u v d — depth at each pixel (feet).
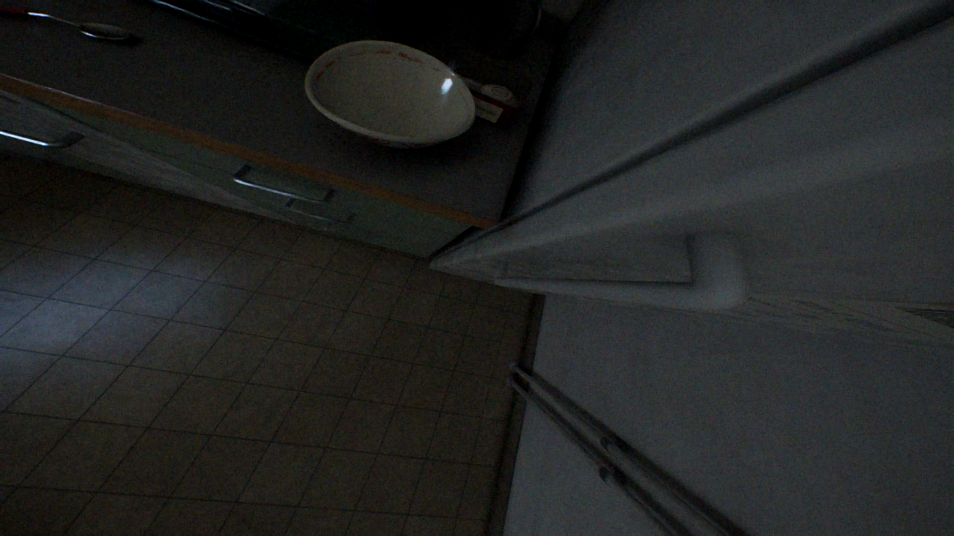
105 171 2.271
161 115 0.641
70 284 2.487
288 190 1.260
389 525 2.411
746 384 1.391
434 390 2.974
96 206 2.803
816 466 1.088
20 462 1.990
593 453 1.985
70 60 0.634
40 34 0.640
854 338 0.897
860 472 0.996
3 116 1.137
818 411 1.145
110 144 1.181
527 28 1.065
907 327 0.577
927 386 0.954
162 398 2.343
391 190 0.739
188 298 2.695
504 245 0.831
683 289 0.338
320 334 2.890
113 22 0.711
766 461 1.213
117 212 2.834
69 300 2.439
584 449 1.946
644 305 1.487
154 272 2.706
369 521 2.385
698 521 1.228
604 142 0.525
